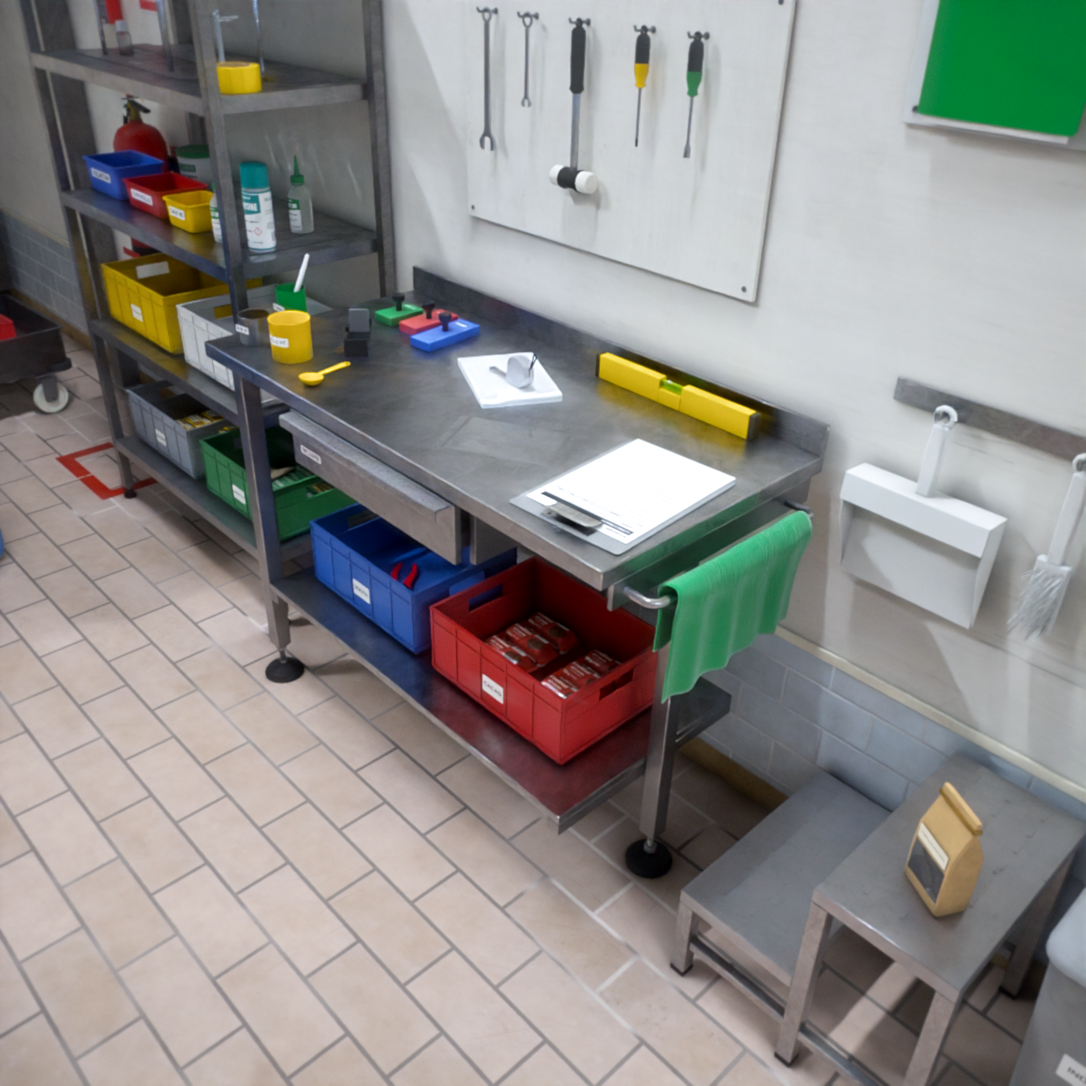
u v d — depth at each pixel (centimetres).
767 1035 182.9
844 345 174.4
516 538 160.6
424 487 176.1
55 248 440.2
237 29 278.1
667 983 191.3
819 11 157.4
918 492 166.8
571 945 197.8
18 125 423.2
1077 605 160.1
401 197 250.6
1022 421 155.6
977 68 140.2
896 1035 183.5
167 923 199.8
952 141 149.6
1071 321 146.1
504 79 209.4
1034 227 145.4
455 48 218.7
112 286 301.7
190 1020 182.6
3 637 275.8
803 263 174.7
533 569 231.3
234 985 188.7
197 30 205.2
